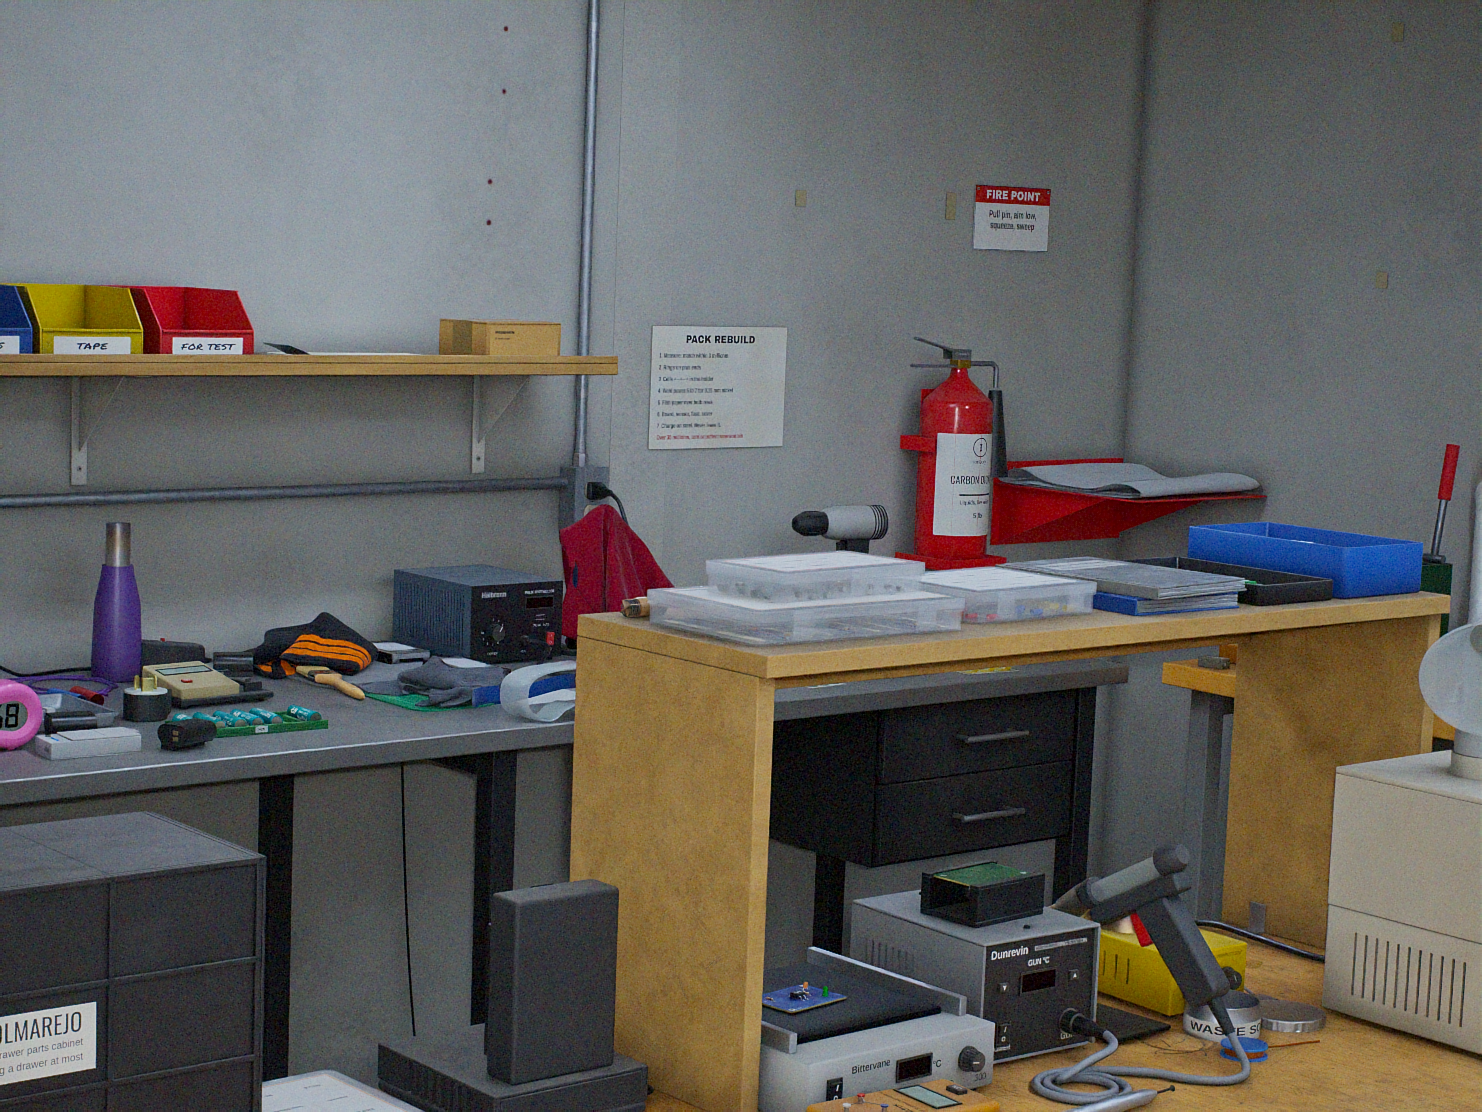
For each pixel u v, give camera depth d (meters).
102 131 3.926
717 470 4.734
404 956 4.428
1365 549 2.611
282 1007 4.184
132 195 3.968
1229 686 4.340
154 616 4.068
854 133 4.849
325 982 4.336
